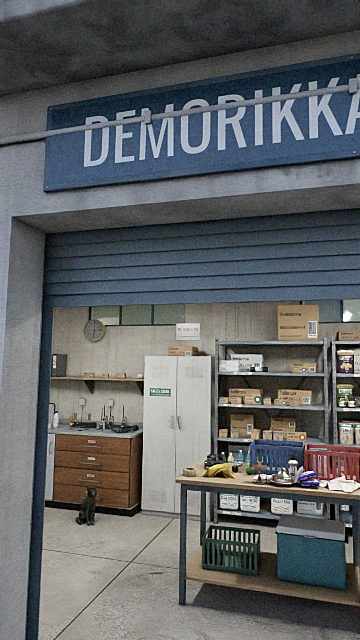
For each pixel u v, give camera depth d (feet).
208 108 4.474
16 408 5.127
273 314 17.812
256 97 4.364
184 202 4.591
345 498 9.738
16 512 5.096
